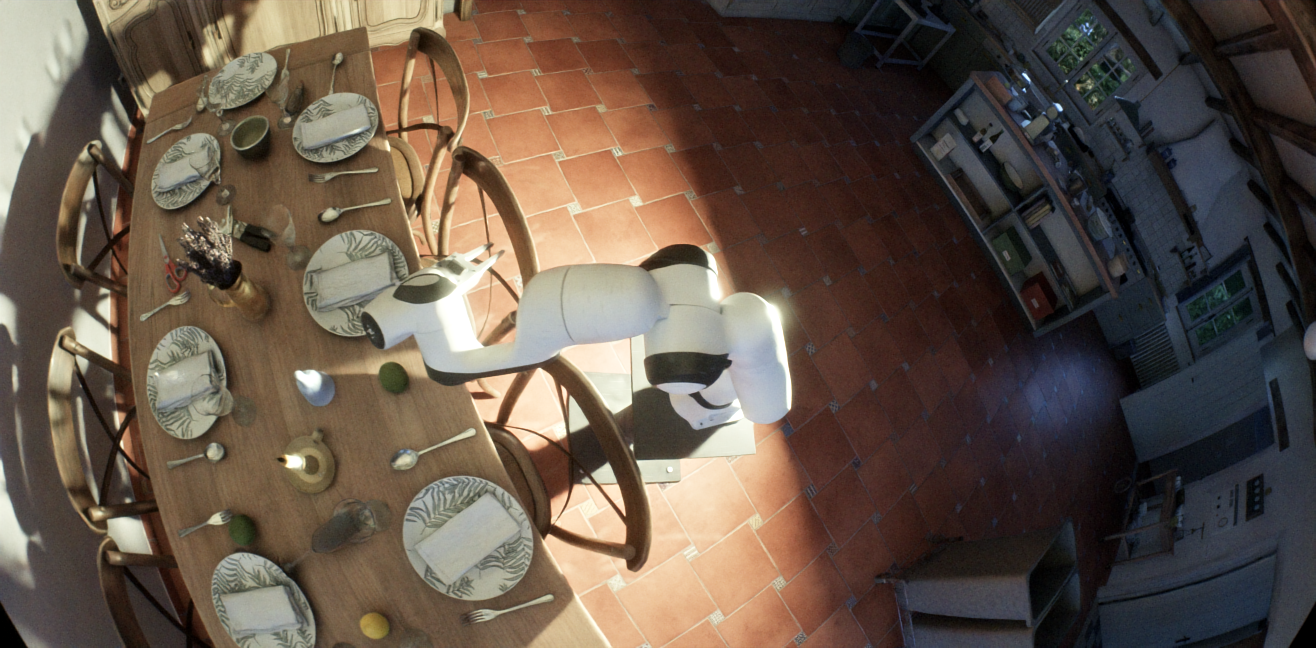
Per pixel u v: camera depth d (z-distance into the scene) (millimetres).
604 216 2200
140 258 686
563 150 2314
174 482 519
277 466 670
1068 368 3092
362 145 1083
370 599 613
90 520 275
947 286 2880
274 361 772
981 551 1400
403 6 1919
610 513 1545
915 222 3091
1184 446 2597
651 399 1132
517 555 769
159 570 633
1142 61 2932
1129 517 2134
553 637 703
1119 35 3135
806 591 1574
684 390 596
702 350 595
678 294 620
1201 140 2380
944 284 2876
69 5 547
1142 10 2694
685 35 3229
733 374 811
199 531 499
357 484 730
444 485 788
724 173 2619
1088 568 2046
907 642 1403
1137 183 3411
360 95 1152
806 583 1595
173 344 652
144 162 782
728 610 1455
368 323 633
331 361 831
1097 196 3565
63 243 484
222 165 906
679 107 2778
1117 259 2277
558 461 1586
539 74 2532
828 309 2387
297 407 751
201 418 621
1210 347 2668
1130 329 3392
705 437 1125
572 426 1661
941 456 2154
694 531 1601
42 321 481
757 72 3297
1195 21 1342
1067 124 3925
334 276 895
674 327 600
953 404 2374
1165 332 3207
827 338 2289
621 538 1506
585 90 2585
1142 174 3325
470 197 2004
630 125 2559
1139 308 3271
